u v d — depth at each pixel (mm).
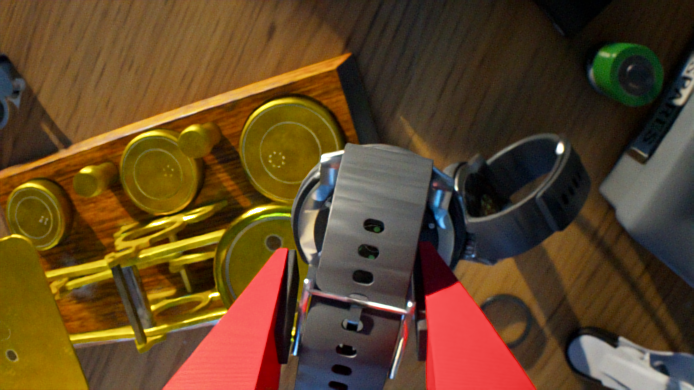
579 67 273
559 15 252
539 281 310
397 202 136
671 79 247
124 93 375
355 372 139
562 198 243
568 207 239
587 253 295
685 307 277
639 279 286
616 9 257
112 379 438
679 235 216
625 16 256
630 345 290
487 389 103
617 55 226
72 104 390
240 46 340
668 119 235
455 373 109
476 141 305
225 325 140
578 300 303
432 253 147
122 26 363
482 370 108
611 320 298
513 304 319
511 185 300
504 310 322
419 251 151
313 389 148
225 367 127
